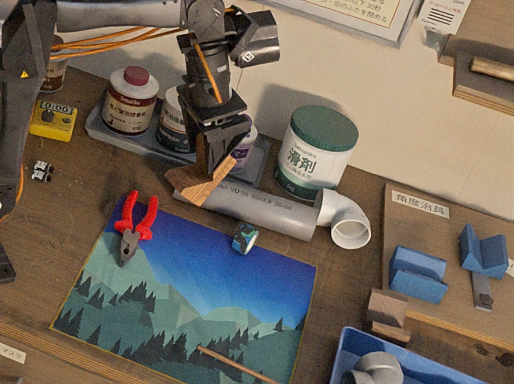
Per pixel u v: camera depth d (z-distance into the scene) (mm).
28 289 1521
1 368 1523
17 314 1474
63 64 1955
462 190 1909
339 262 1711
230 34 1408
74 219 1675
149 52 1997
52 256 1591
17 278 1536
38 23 1319
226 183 1739
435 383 1500
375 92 1873
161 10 1334
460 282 1703
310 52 1879
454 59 1748
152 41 1982
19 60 1350
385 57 1833
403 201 1869
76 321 1483
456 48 1763
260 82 1945
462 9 1709
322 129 1799
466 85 1630
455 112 1838
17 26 1363
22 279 1536
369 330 1541
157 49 1987
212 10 1335
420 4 1763
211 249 1675
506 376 1557
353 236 1760
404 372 1512
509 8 1698
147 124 1903
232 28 1381
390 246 1750
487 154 1856
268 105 1963
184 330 1509
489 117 1820
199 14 1337
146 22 1342
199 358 1467
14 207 1672
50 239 1623
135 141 1844
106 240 1645
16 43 1334
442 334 1609
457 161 1883
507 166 1854
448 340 1600
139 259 1621
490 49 1743
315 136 1775
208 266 1638
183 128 1843
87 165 1805
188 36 1410
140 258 1624
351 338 1522
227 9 1401
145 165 1838
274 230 1733
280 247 1715
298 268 1676
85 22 1334
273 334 1537
